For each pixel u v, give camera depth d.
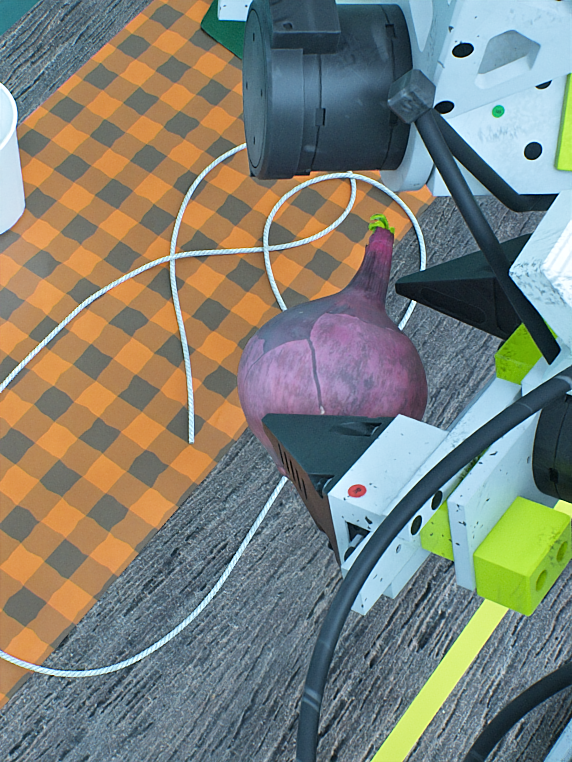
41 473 0.850
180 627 0.801
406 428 0.458
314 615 0.808
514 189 0.478
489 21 0.406
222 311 0.906
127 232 0.935
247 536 0.828
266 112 0.453
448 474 0.412
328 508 0.448
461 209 0.434
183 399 0.873
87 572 0.820
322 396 0.514
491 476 0.438
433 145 0.427
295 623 0.806
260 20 0.457
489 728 0.440
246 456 0.857
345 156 0.471
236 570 0.821
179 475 0.850
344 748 0.771
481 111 0.462
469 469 0.451
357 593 0.420
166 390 0.877
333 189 0.953
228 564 0.823
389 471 0.444
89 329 0.896
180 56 1.010
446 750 0.771
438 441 0.451
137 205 0.946
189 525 0.835
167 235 0.934
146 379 0.880
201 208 0.945
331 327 0.522
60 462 0.854
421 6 0.459
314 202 0.948
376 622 0.806
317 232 0.936
